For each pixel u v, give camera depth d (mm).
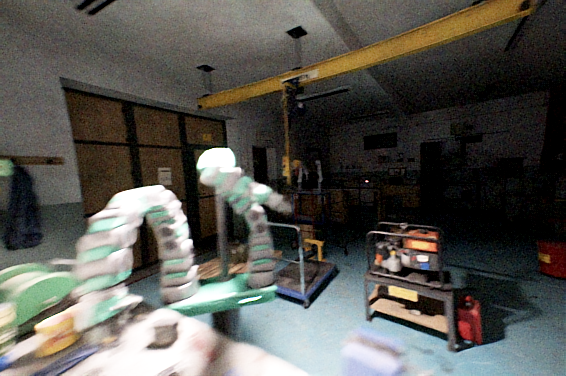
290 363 1935
